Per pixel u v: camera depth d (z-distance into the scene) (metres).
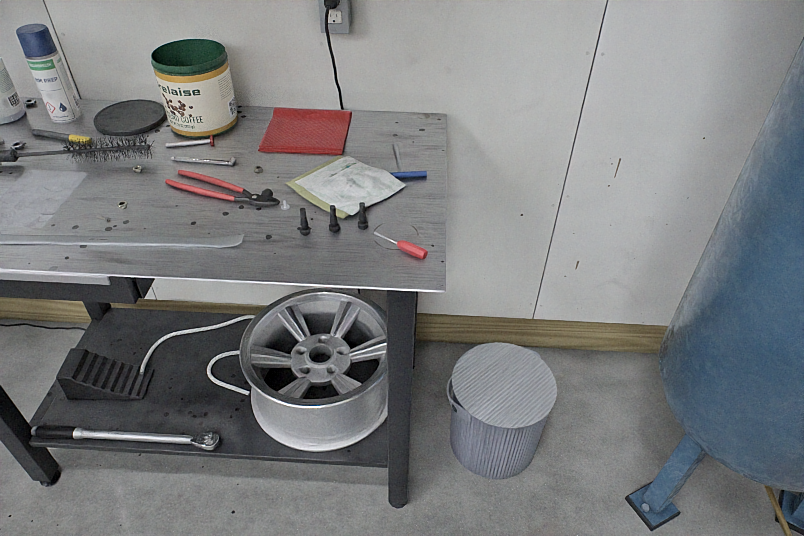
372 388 1.373
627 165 1.482
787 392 1.069
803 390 1.047
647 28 1.257
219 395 1.572
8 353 1.923
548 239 1.655
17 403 1.780
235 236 1.020
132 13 1.300
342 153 1.243
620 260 1.691
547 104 1.386
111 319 1.771
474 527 1.517
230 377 1.616
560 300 1.811
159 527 1.507
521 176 1.522
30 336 1.978
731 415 1.184
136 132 1.287
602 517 1.541
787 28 1.240
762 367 1.084
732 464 1.258
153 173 1.177
